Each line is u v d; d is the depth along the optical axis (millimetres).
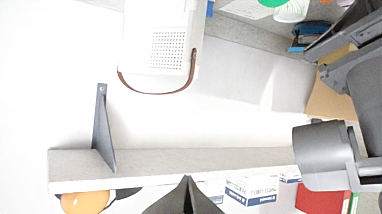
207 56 811
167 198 142
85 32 621
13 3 539
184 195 150
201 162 650
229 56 857
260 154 834
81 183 436
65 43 601
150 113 733
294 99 1058
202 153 754
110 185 463
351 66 267
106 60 654
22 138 577
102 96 634
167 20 428
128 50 467
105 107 607
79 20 610
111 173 490
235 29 819
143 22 452
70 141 631
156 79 731
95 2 597
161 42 433
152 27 442
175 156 682
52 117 604
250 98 928
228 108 880
